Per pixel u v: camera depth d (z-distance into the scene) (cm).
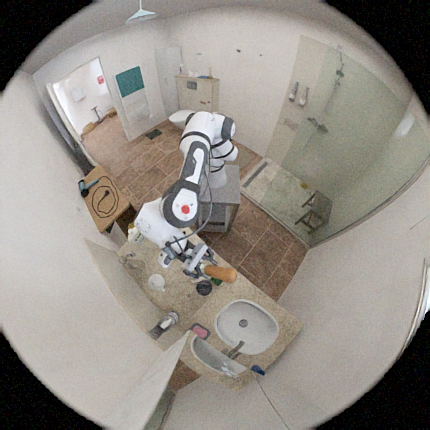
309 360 41.4
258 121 197.8
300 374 35.9
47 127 75.2
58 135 114.3
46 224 33.8
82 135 315.8
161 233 42.5
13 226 14.2
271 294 152.7
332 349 34.9
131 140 270.7
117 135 288.4
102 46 77.2
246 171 230.5
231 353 56.7
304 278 131.9
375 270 44.6
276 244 179.7
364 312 34.1
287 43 72.0
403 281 17.4
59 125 123.2
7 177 13.7
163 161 240.8
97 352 17.3
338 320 49.2
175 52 153.2
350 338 30.1
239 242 181.8
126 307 47.6
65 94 177.4
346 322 41.9
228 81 171.2
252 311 86.1
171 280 84.4
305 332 67.3
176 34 123.5
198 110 238.4
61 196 60.4
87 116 292.5
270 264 168.9
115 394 8.3
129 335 34.5
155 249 92.7
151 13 28.7
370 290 40.0
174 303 78.2
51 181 54.2
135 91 189.4
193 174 38.8
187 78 188.5
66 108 212.3
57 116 109.8
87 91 231.9
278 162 227.6
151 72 185.5
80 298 29.1
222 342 67.1
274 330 71.1
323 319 62.4
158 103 255.2
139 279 83.7
